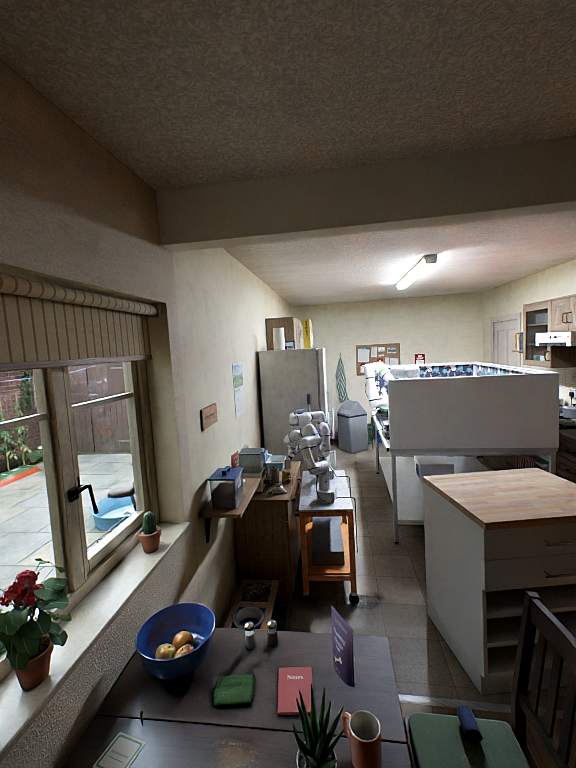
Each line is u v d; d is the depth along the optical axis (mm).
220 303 2643
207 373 2317
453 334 6719
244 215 1695
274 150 1443
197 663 1234
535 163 1515
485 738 1321
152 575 1566
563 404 4274
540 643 1265
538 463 3662
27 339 1090
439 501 2245
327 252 3076
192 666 1222
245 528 2684
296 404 3695
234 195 1692
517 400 3101
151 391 1854
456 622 2152
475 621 1955
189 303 2081
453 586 2154
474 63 1060
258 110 1199
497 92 1191
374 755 947
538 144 1508
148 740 1072
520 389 3089
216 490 2160
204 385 2256
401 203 1598
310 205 1650
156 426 1869
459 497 2100
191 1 825
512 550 1842
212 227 1720
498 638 1933
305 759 855
